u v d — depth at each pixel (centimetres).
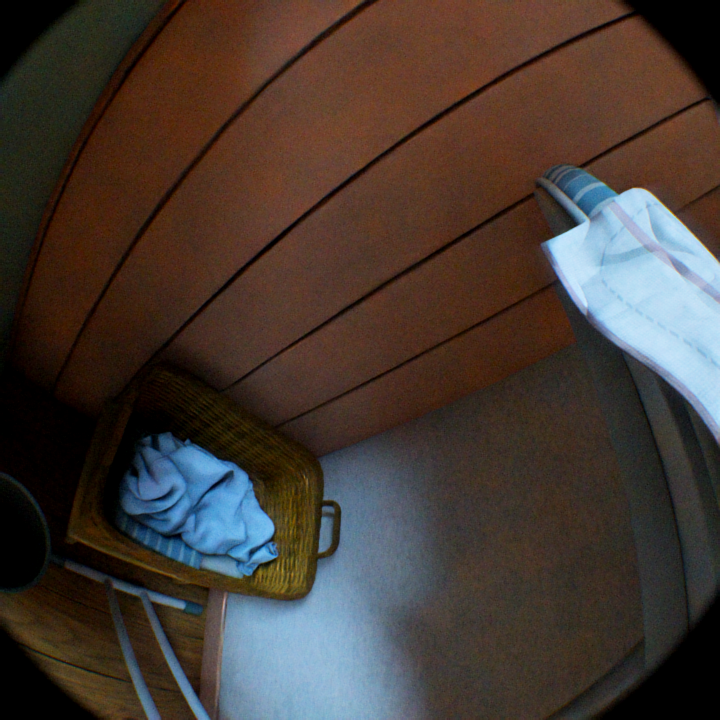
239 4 22.8
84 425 72.1
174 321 50.9
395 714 36.8
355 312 49.0
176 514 46.3
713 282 6.6
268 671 54.3
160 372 51.1
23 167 21.1
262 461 68.4
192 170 35.3
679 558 10.8
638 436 15.7
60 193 35.6
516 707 28.4
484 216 38.3
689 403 5.3
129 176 35.0
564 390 49.4
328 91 29.6
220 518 52.9
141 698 31.6
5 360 56.6
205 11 22.9
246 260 43.6
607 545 34.3
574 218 15.6
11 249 30.4
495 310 47.7
